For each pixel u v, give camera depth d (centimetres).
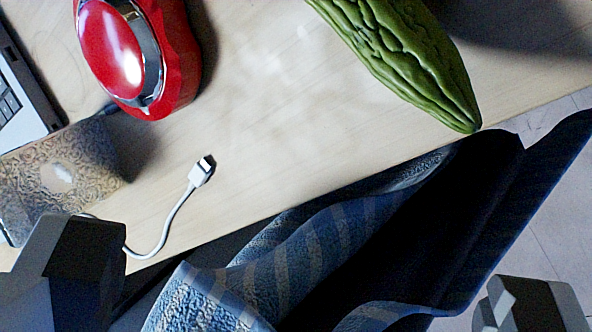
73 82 48.1
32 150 43.7
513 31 24.8
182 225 47.4
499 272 123.2
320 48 31.4
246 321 30.8
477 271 36.1
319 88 32.6
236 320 31.1
